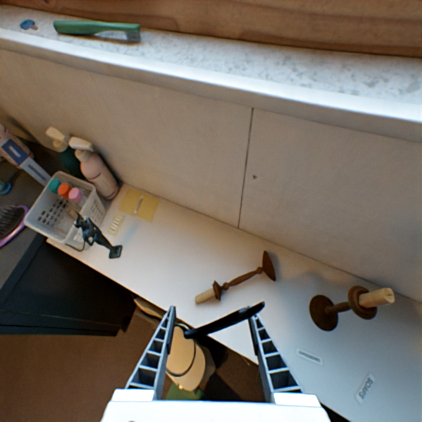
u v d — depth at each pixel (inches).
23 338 49.37
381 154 9.13
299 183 12.52
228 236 20.53
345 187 11.26
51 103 18.19
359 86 8.73
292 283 18.13
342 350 15.88
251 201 16.21
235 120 11.08
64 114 18.66
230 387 40.83
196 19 11.20
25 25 14.61
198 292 18.79
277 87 9.25
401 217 11.22
